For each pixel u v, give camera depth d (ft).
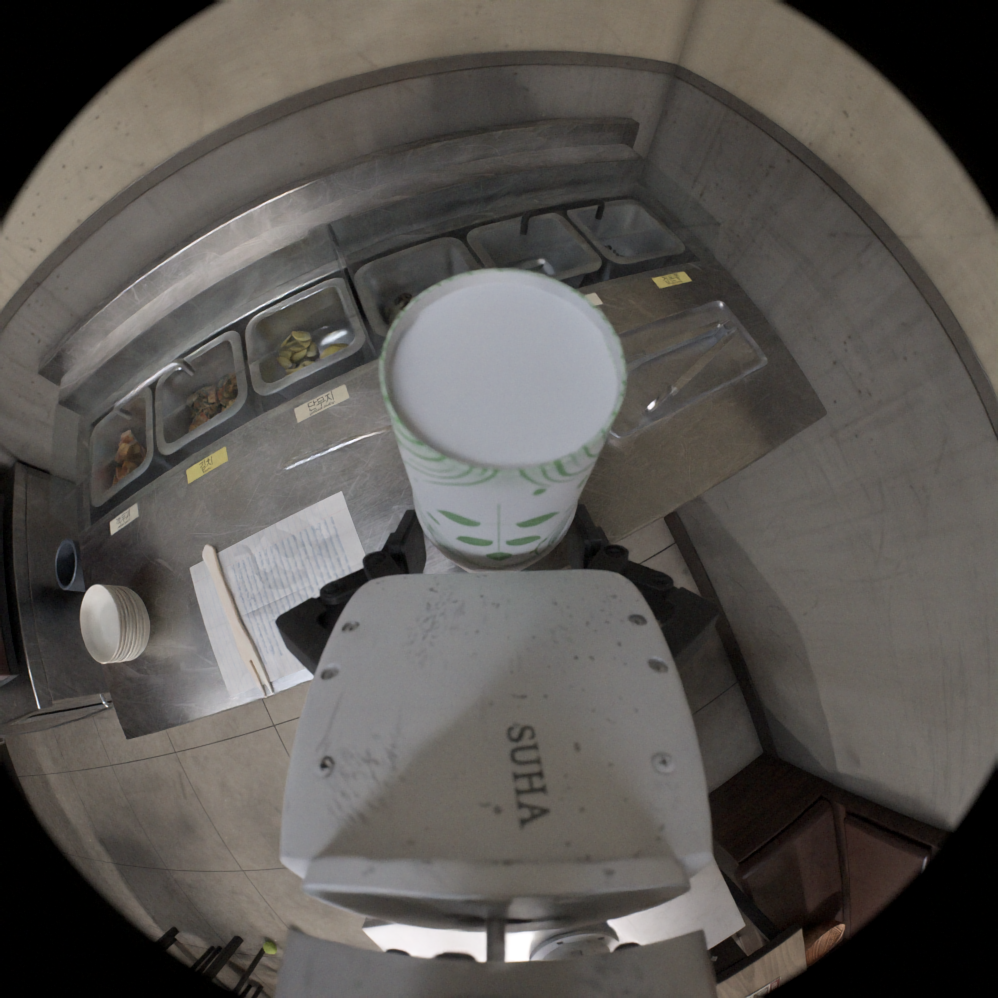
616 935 0.885
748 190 1.453
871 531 1.641
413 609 0.349
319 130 1.125
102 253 0.954
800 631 2.530
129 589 1.108
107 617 1.005
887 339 1.158
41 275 0.745
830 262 1.262
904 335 1.054
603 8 0.823
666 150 1.755
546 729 0.217
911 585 1.389
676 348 1.504
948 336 0.820
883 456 1.428
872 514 1.607
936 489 1.129
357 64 0.889
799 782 2.601
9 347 0.827
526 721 0.224
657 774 0.183
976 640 0.904
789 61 0.671
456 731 0.217
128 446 1.459
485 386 0.262
